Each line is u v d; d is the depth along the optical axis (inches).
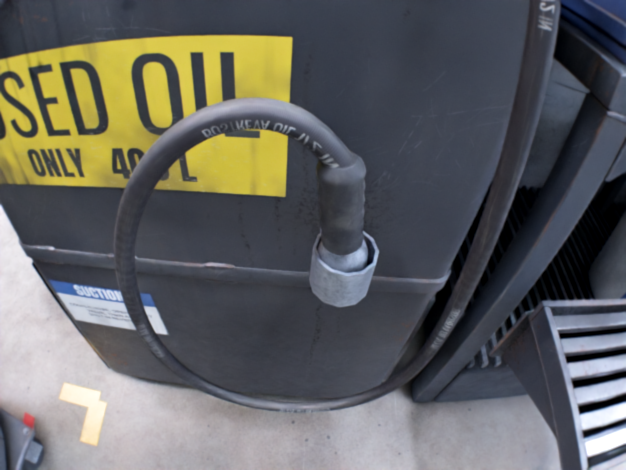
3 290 39.89
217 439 31.76
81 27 10.56
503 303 21.95
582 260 37.48
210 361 28.41
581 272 36.21
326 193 11.01
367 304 21.52
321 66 11.81
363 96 12.53
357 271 13.37
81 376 34.23
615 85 11.21
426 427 33.30
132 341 27.11
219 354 27.32
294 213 16.66
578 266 36.81
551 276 36.79
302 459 31.02
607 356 19.20
